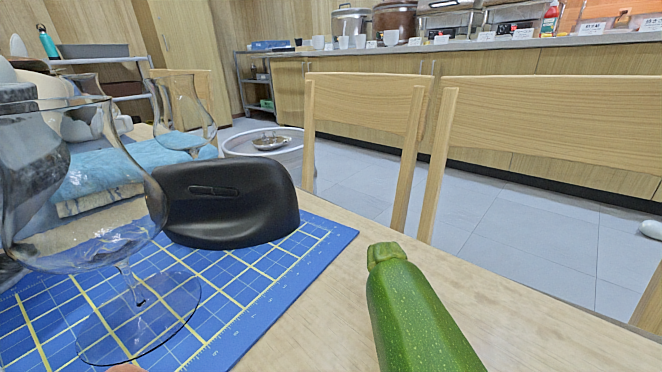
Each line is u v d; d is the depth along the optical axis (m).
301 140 1.269
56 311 0.167
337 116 0.813
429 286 0.137
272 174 0.207
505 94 0.511
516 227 1.369
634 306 0.948
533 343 0.138
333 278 0.183
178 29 2.816
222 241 0.206
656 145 0.410
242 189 0.207
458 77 0.539
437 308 0.120
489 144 0.544
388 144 2.271
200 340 0.145
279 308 0.160
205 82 1.300
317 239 0.217
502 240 1.285
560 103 0.471
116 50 2.554
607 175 1.424
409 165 0.638
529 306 0.157
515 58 1.510
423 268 0.187
